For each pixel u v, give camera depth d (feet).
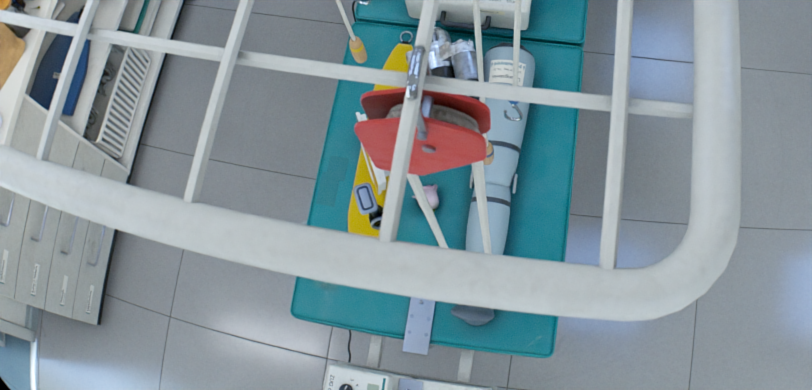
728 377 6.685
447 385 4.943
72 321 6.815
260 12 8.930
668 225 7.576
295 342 6.927
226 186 7.795
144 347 6.764
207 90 8.391
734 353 6.818
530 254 5.451
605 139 8.090
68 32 1.214
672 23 8.818
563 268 0.984
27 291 5.247
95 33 1.207
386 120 1.282
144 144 8.024
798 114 8.185
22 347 6.494
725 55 1.137
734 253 7.386
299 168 7.922
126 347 6.738
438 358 6.882
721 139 1.066
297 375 6.740
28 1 5.778
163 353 6.751
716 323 7.002
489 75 5.815
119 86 7.392
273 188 7.798
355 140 5.926
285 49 8.671
